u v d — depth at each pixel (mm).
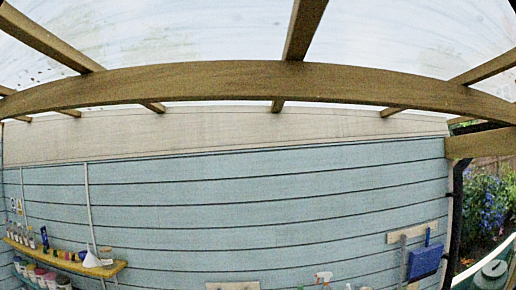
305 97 514
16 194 1077
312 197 1066
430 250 968
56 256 924
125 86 518
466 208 2636
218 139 1094
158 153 1083
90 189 1075
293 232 1054
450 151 1015
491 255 1052
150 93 516
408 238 1024
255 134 1093
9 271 847
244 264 1046
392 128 1089
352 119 1093
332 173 1069
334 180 1067
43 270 957
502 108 506
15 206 1070
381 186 1062
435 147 1070
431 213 1048
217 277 1043
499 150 634
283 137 1091
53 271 1042
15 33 228
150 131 1100
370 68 515
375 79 513
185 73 518
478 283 774
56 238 1060
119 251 1053
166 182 1078
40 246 1013
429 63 5956
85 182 1068
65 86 522
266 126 1095
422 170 1063
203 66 518
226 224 1059
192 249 1053
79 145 1101
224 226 1059
